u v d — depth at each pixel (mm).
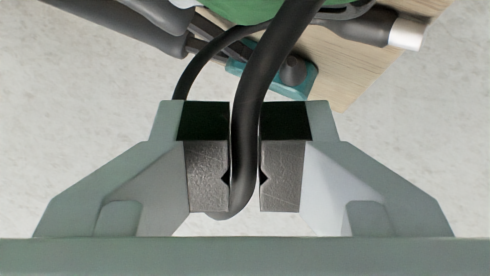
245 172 95
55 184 433
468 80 417
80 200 67
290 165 85
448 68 419
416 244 51
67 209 65
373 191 69
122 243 51
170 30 261
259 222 418
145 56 437
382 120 419
